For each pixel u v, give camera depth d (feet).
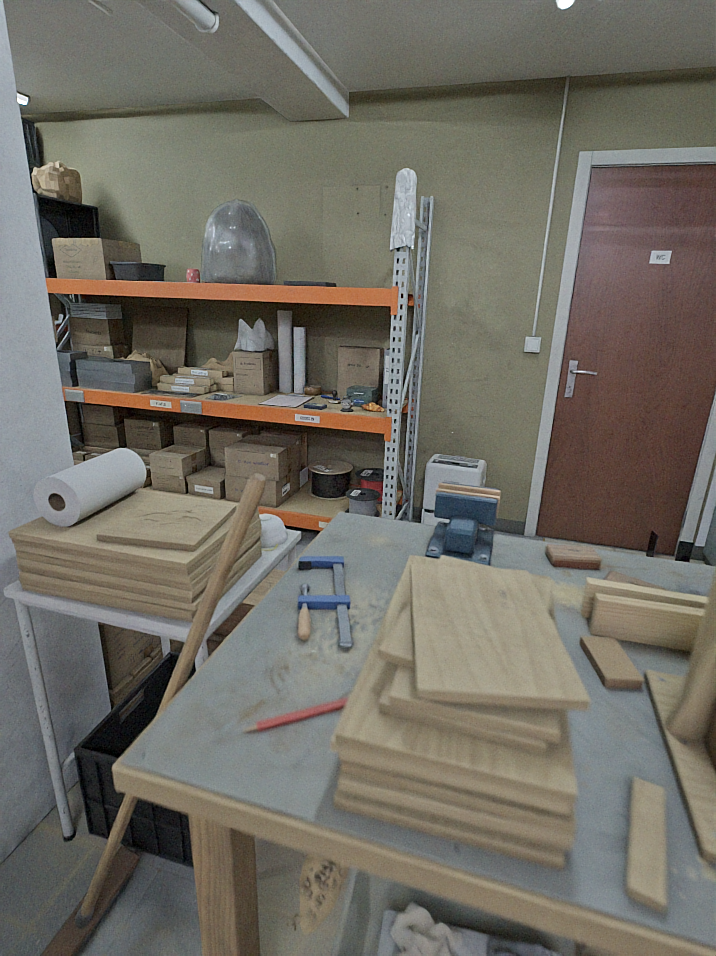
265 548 4.423
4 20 3.507
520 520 10.692
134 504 4.070
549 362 9.596
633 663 2.937
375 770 1.983
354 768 2.001
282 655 2.902
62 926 3.626
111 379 10.200
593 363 9.438
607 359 9.355
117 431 11.789
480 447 10.469
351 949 3.839
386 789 1.965
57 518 3.629
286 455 10.069
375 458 11.176
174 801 2.155
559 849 1.873
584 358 9.455
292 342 10.499
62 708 4.738
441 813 1.923
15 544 3.600
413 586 2.588
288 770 2.203
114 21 7.068
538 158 8.730
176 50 7.860
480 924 4.021
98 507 3.782
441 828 1.935
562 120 8.436
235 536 2.274
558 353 9.506
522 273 9.316
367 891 4.217
